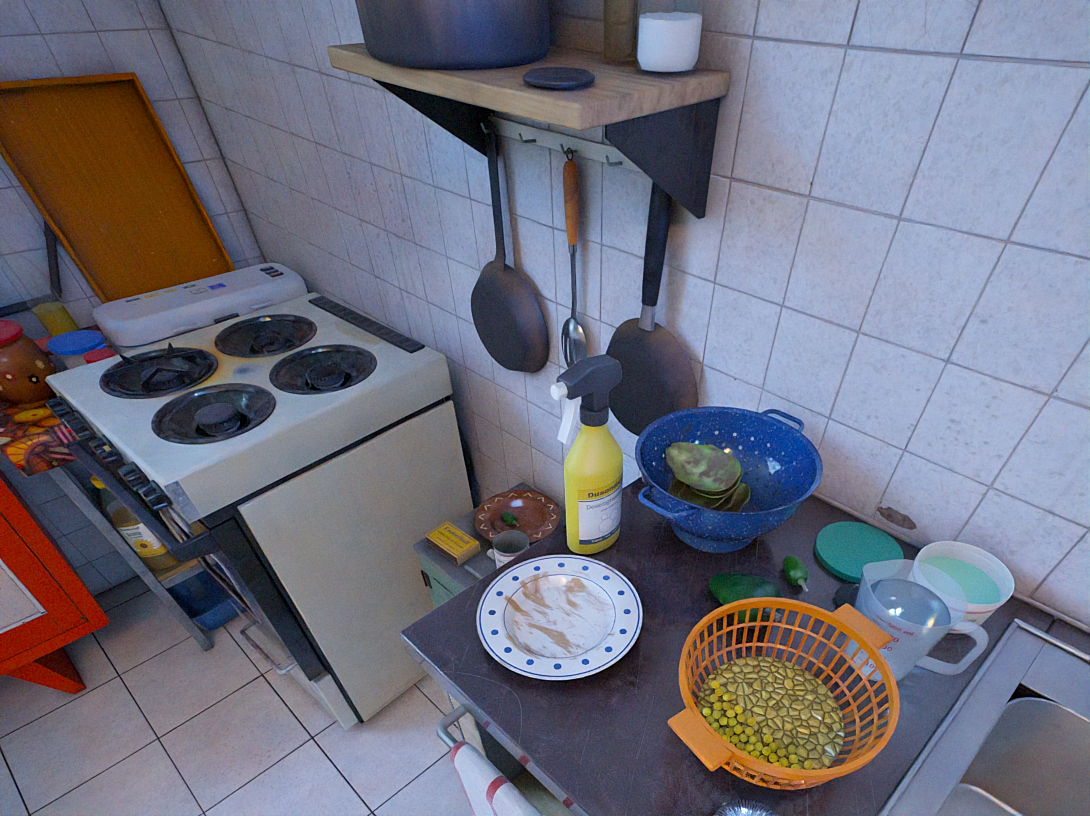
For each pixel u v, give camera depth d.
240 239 1.696
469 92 0.606
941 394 0.662
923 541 0.779
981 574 0.706
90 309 1.556
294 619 1.304
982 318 0.597
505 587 0.710
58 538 1.782
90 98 1.365
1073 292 0.541
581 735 0.604
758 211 0.690
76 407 1.063
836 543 0.777
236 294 1.465
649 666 0.660
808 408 0.787
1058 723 0.637
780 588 0.737
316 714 1.655
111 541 1.439
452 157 0.986
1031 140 0.508
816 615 0.590
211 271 1.617
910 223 0.596
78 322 1.553
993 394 0.627
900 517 0.783
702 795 0.563
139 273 1.522
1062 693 0.635
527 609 0.707
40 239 1.433
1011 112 0.508
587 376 0.591
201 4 1.259
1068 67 0.475
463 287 1.161
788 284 0.713
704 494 0.727
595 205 0.841
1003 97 0.506
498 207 0.943
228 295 1.457
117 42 1.361
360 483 1.198
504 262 0.999
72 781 1.523
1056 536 0.662
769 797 0.562
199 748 1.585
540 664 0.637
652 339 0.857
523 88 0.573
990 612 0.661
